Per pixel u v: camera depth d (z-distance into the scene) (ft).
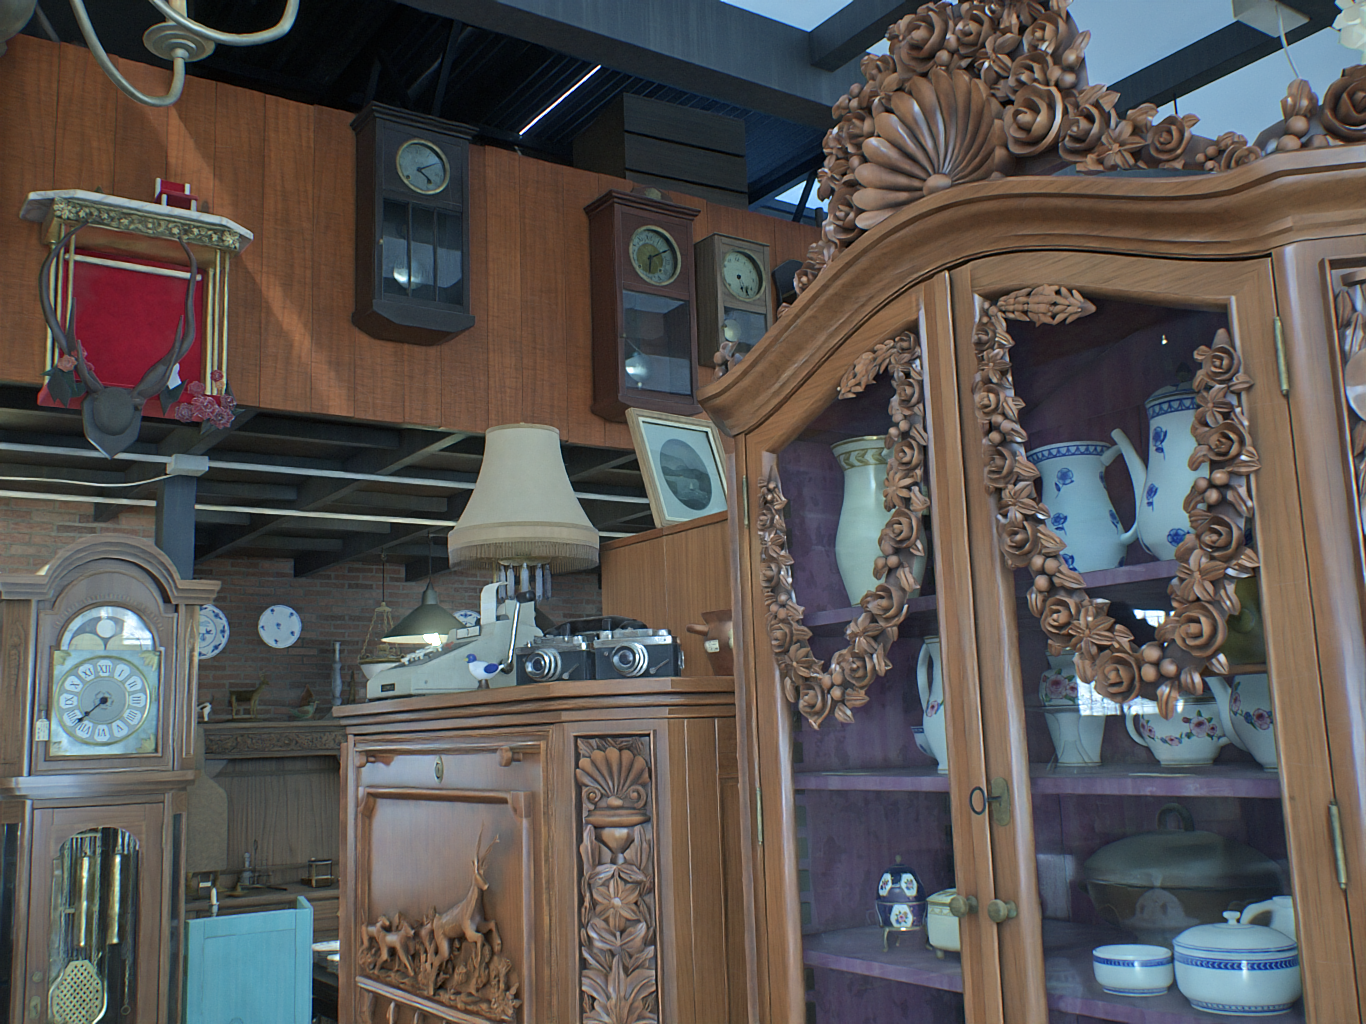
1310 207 3.629
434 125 12.044
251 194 11.477
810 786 5.470
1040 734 6.152
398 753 7.933
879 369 5.055
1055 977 4.647
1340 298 3.577
